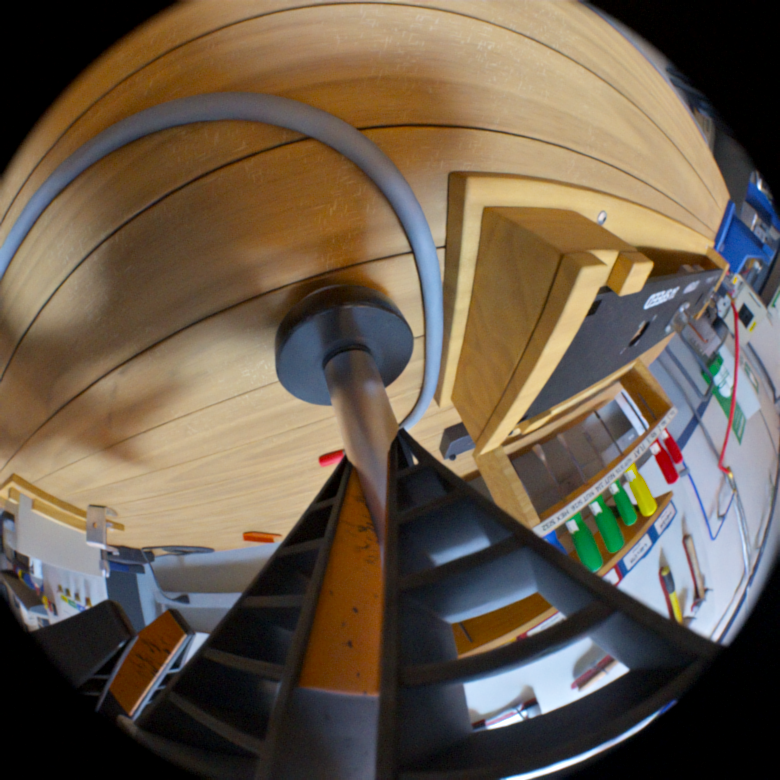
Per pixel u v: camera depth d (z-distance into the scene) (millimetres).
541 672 249
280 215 61
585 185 71
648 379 307
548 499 512
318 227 68
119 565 382
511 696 225
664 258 110
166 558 498
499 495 287
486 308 87
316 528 50
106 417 86
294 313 72
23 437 52
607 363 114
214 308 76
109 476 123
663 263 115
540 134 52
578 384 119
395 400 163
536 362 70
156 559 490
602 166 61
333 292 72
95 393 73
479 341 101
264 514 291
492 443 124
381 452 60
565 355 81
